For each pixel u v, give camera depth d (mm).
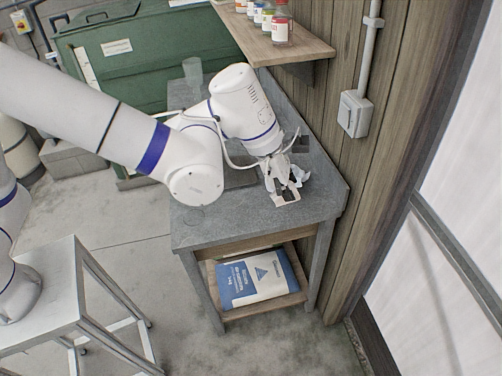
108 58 1602
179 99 1526
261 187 1008
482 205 534
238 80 540
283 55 739
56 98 381
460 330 644
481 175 523
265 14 806
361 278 1105
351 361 1321
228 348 1415
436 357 754
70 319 727
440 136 614
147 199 2213
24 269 772
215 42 1690
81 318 739
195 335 1471
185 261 925
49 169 2372
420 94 537
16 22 1855
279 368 1330
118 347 916
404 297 892
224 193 1000
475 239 566
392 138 606
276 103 1415
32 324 716
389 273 966
